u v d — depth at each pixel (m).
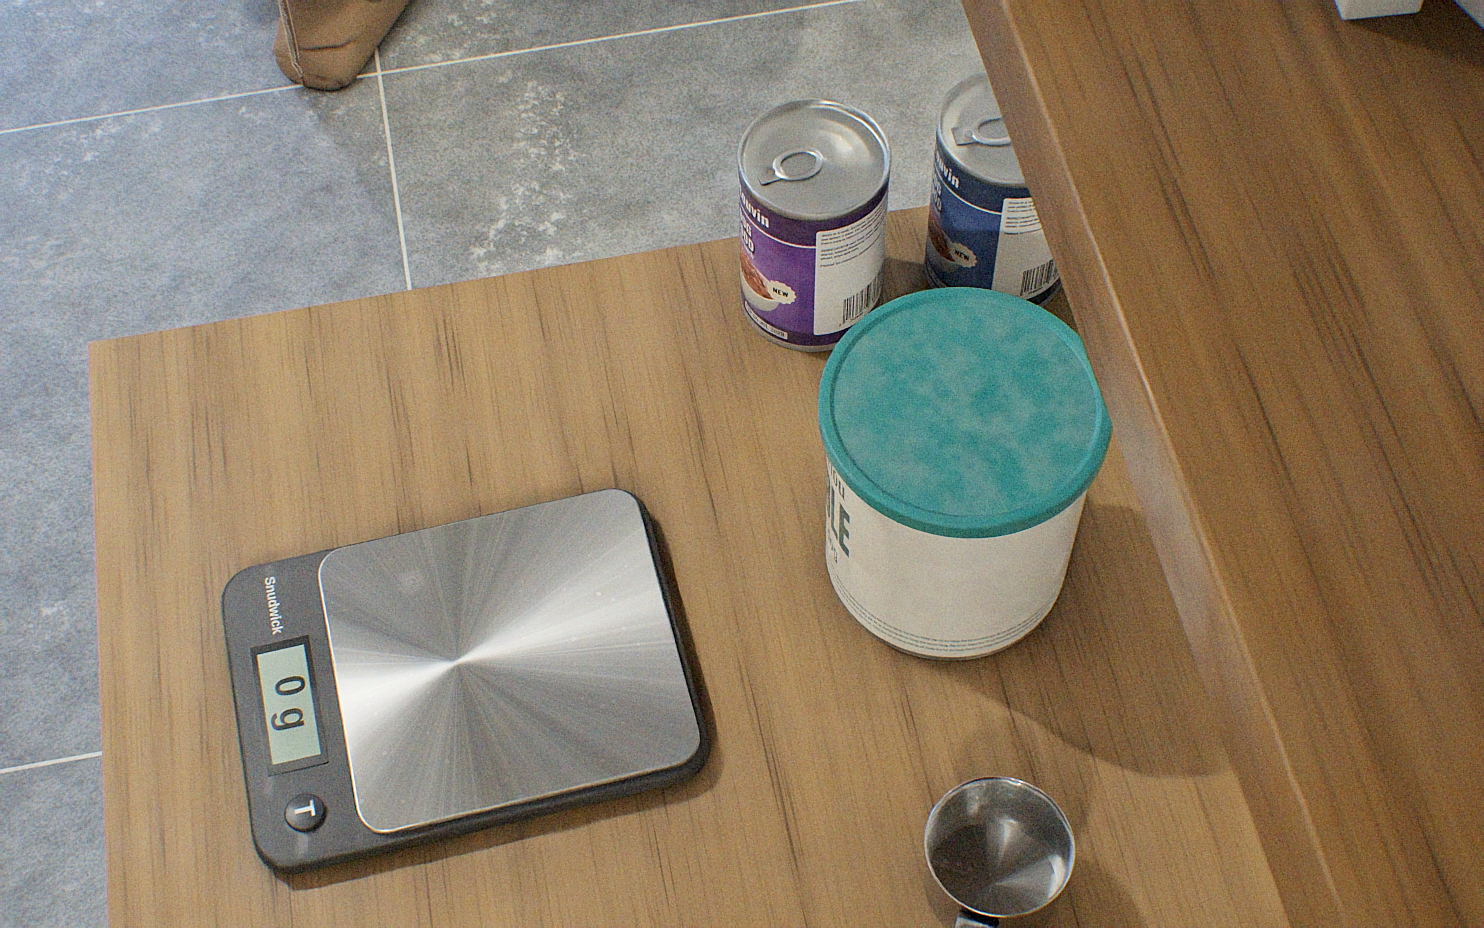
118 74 2.456
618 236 2.306
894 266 1.142
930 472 0.916
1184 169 0.559
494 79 2.437
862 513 0.936
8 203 2.353
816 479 1.068
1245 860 0.952
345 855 0.951
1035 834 0.954
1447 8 0.588
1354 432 0.512
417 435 1.089
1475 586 0.488
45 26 2.501
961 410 0.933
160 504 1.070
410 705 0.984
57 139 2.403
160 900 0.954
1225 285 0.538
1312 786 0.462
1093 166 0.560
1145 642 1.013
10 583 2.085
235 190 2.355
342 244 2.309
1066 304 1.125
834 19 2.476
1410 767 0.464
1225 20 0.588
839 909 0.944
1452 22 0.586
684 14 2.486
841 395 0.939
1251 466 0.508
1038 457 0.919
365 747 0.973
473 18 2.491
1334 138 0.564
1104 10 0.591
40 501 2.136
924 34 2.459
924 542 0.922
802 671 1.009
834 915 0.943
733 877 0.953
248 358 1.118
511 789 0.960
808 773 0.980
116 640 1.028
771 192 1.034
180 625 1.031
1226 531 0.498
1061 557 0.973
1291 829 0.467
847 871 0.954
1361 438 0.511
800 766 0.982
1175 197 0.554
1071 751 0.983
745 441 1.082
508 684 0.989
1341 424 0.514
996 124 1.054
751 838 0.964
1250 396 0.519
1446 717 0.471
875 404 0.936
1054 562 0.967
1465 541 0.495
